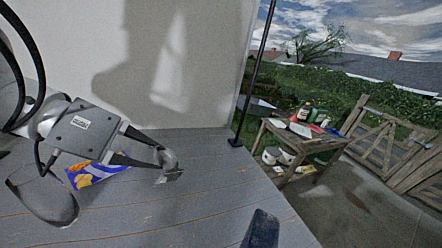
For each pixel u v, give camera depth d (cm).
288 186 149.7
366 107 193.4
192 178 40.4
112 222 25.4
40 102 10.7
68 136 16.3
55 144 14.9
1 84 11.3
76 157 38.4
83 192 29.4
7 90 11.5
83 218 24.4
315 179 155.4
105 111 20.6
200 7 42.5
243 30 51.1
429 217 121.5
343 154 239.1
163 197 33.2
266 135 248.2
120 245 22.2
